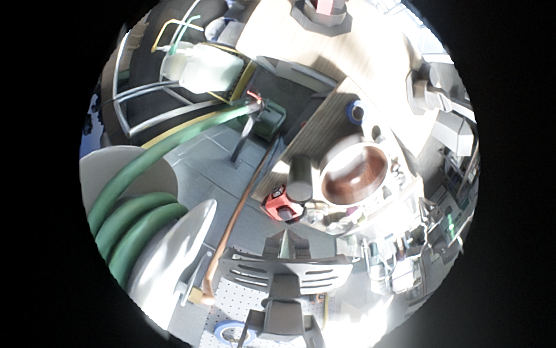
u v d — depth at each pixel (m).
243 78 0.687
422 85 0.112
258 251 0.340
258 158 0.720
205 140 0.555
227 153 0.592
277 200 0.351
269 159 0.780
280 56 0.262
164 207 0.076
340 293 0.288
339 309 0.199
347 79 0.201
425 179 1.014
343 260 0.088
